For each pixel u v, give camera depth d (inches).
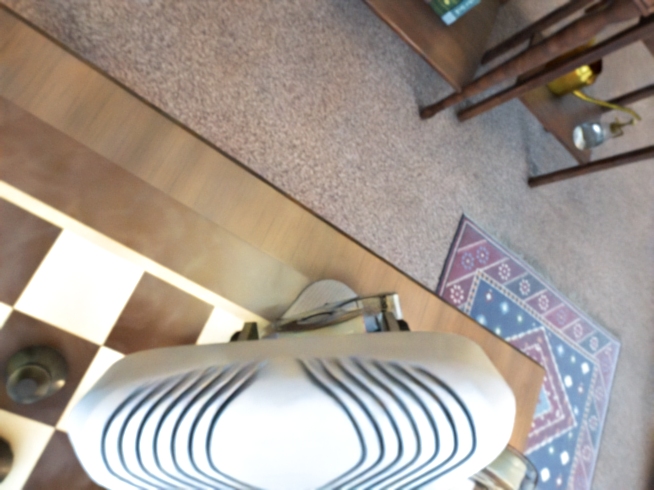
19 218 9.21
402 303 14.06
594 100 51.81
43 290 9.33
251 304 11.59
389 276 13.88
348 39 48.52
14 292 9.07
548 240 63.54
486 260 56.43
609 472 67.16
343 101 47.58
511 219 59.80
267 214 12.01
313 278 12.56
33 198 9.36
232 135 41.15
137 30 37.59
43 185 9.47
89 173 9.93
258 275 11.74
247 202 11.75
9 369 8.68
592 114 56.27
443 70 45.50
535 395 16.95
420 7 44.56
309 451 3.21
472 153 56.94
